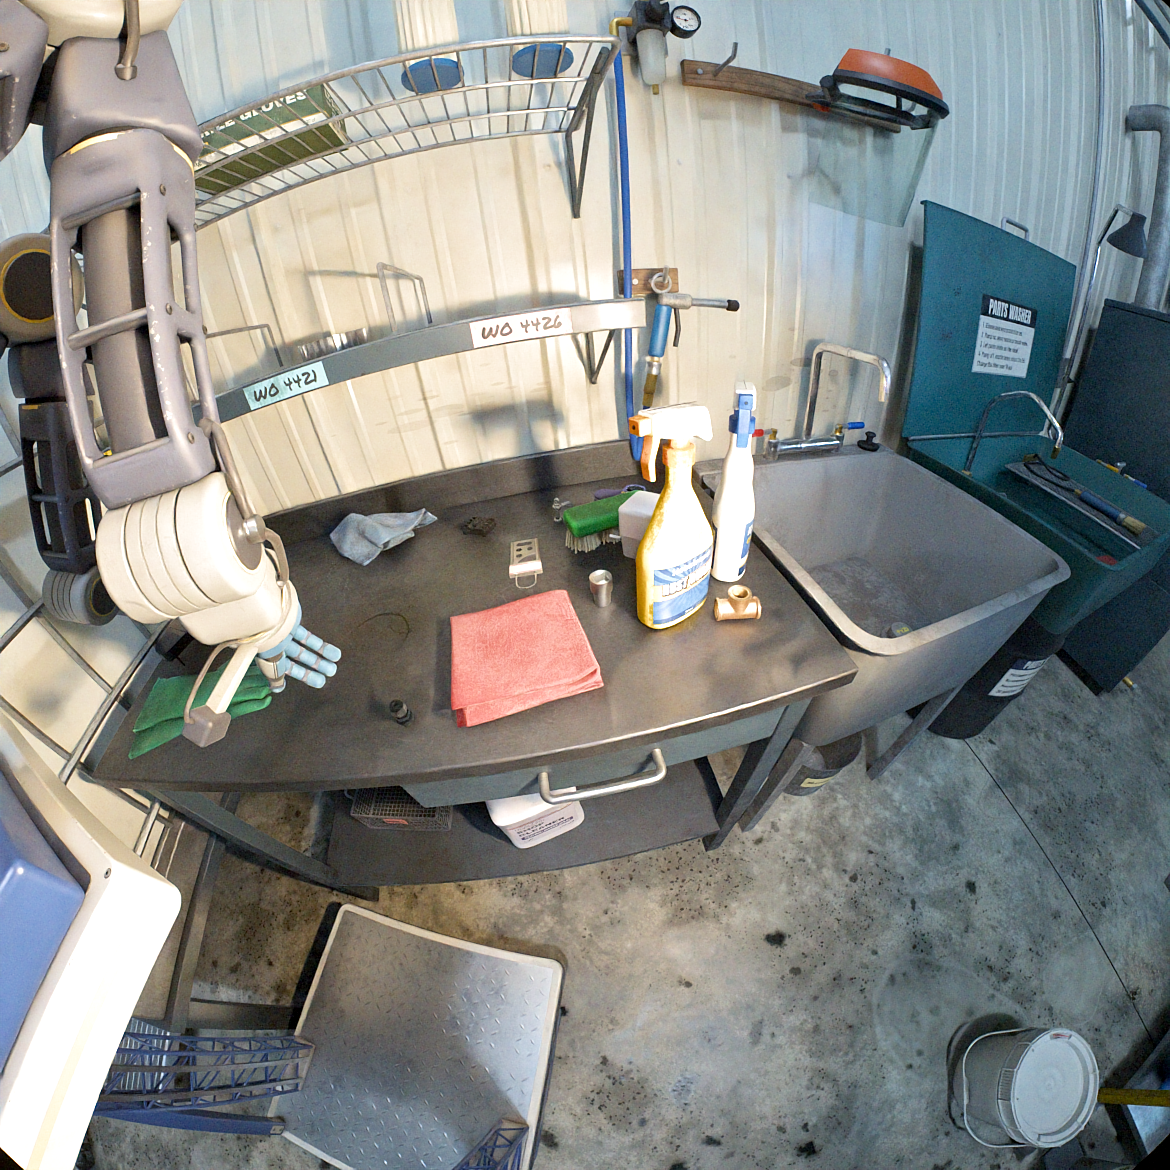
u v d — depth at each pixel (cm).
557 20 23.3
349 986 59.9
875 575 96.9
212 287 51.8
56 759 35.5
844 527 97.8
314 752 39.1
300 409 71.2
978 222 54.3
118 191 7.5
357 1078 43.1
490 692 42.1
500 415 81.1
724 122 49.4
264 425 71.0
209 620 18.8
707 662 44.8
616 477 86.5
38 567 38.9
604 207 58.9
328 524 80.6
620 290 66.3
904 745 88.7
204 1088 22.6
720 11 34.2
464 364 73.0
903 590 89.6
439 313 66.5
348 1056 46.7
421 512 78.7
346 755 38.8
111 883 8.7
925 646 45.4
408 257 58.6
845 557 103.7
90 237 8.0
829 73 41.1
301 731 41.4
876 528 96.8
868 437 87.4
